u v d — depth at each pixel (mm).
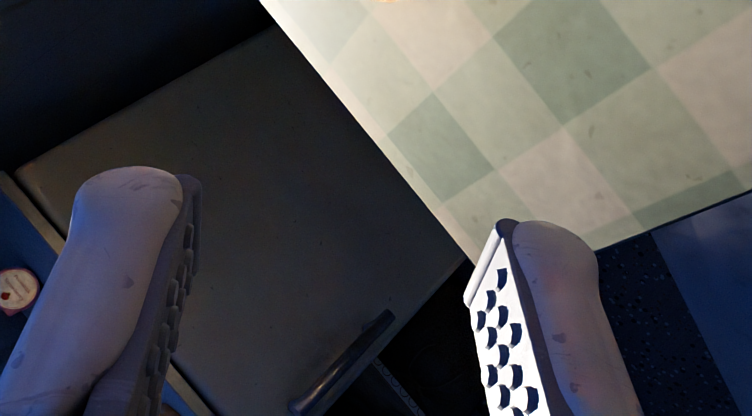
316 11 283
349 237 1090
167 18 1008
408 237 1146
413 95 275
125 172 77
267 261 1009
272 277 1004
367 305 1065
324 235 1069
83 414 56
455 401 1584
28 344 60
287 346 980
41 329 61
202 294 946
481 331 88
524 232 83
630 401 69
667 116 209
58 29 810
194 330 924
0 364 1310
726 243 446
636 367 1557
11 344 1329
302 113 1125
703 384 1454
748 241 435
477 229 297
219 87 1066
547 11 215
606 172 236
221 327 943
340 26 279
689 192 219
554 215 263
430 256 1155
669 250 479
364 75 287
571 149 240
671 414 1572
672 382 1510
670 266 486
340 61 292
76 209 72
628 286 1431
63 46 854
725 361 504
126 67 1054
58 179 903
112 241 69
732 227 437
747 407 516
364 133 1173
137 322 63
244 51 1110
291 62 1148
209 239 977
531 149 251
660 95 207
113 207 71
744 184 206
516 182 266
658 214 232
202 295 945
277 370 962
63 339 60
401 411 1381
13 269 1016
